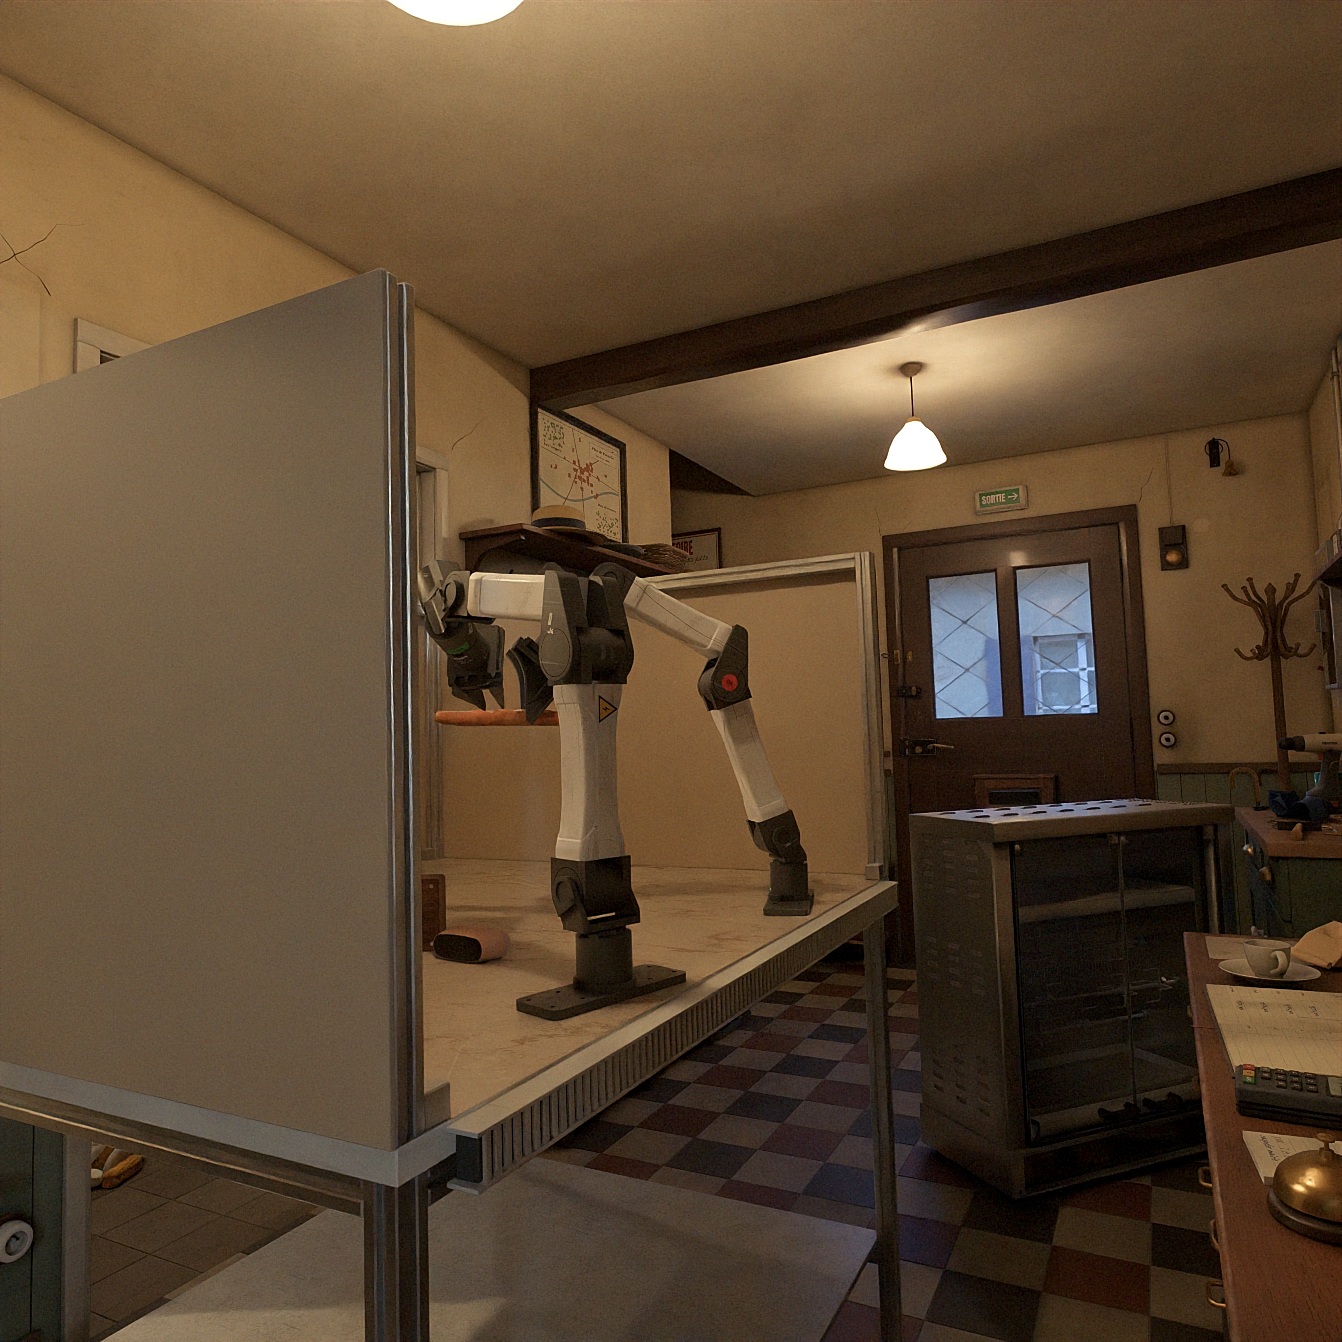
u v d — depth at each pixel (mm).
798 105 2029
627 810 2120
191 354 799
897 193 2373
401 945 678
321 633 712
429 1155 690
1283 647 3948
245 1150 746
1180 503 4371
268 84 1915
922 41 1852
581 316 3008
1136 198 2429
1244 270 2837
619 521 3934
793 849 1526
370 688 686
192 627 782
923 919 2659
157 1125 782
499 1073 807
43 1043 851
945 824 2564
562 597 1047
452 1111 727
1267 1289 701
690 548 5525
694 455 4534
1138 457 4461
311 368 730
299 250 2505
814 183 2319
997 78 1964
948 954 2558
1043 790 4471
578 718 1050
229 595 762
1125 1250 2129
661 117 2055
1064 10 1783
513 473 3299
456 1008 1009
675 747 2071
